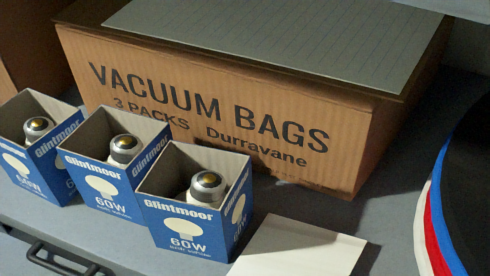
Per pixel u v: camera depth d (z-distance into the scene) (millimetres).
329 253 525
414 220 559
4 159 553
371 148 535
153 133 537
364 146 502
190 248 530
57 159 538
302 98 484
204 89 533
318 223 568
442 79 713
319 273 511
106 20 542
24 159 518
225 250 511
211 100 543
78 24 542
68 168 522
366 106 465
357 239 535
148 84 566
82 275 934
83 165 503
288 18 537
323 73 482
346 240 535
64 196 578
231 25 531
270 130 541
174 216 479
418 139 643
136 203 527
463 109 676
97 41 544
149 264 538
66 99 697
